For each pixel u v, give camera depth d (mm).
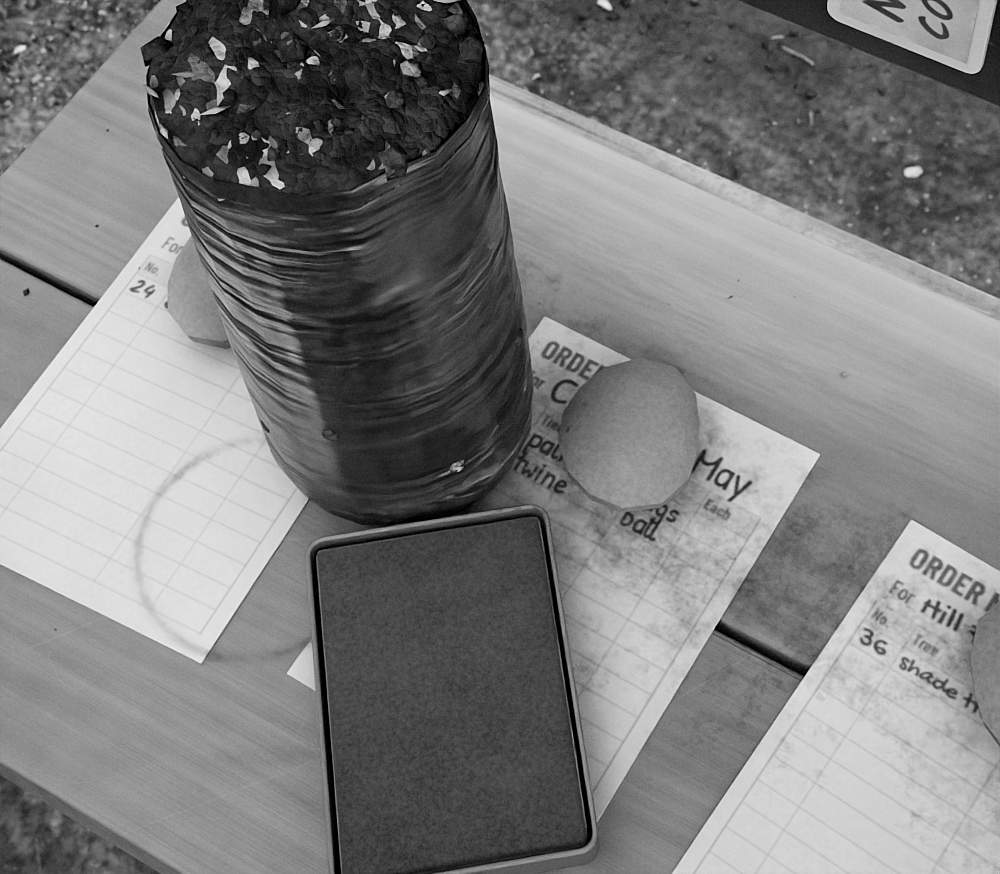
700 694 586
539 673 577
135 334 662
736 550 610
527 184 690
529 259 672
